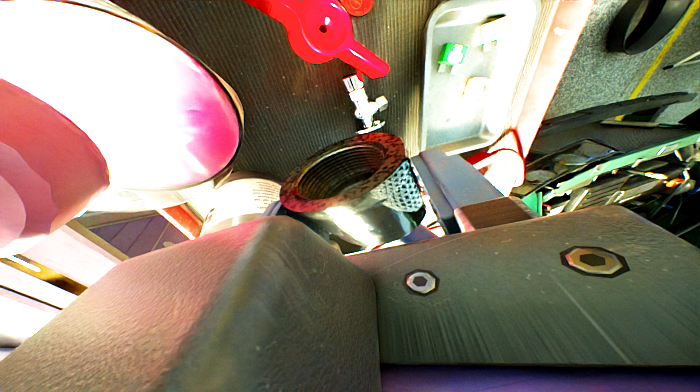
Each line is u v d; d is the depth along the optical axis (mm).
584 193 915
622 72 1470
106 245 311
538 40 275
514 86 277
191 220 273
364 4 197
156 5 161
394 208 78
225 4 172
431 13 200
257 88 213
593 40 1235
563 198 970
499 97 294
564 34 258
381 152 84
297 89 225
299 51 186
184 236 677
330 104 245
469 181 50
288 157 269
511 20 242
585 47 1248
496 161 401
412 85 261
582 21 242
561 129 950
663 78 1647
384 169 71
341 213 72
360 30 210
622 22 1161
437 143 326
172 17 167
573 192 949
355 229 83
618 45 1238
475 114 314
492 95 298
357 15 200
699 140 925
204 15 172
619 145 950
